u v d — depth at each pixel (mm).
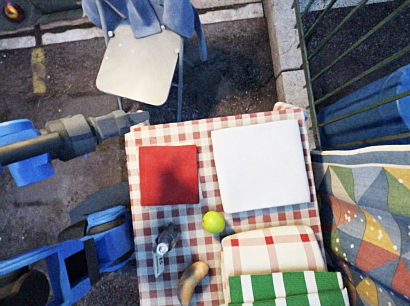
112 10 1003
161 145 726
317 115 1422
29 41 1548
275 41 1398
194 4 1532
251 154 700
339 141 1195
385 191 530
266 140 699
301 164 687
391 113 826
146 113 521
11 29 1551
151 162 716
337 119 985
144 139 729
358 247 633
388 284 518
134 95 1033
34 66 1534
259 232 668
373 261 572
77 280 630
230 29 1512
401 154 468
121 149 1479
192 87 1493
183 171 711
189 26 907
